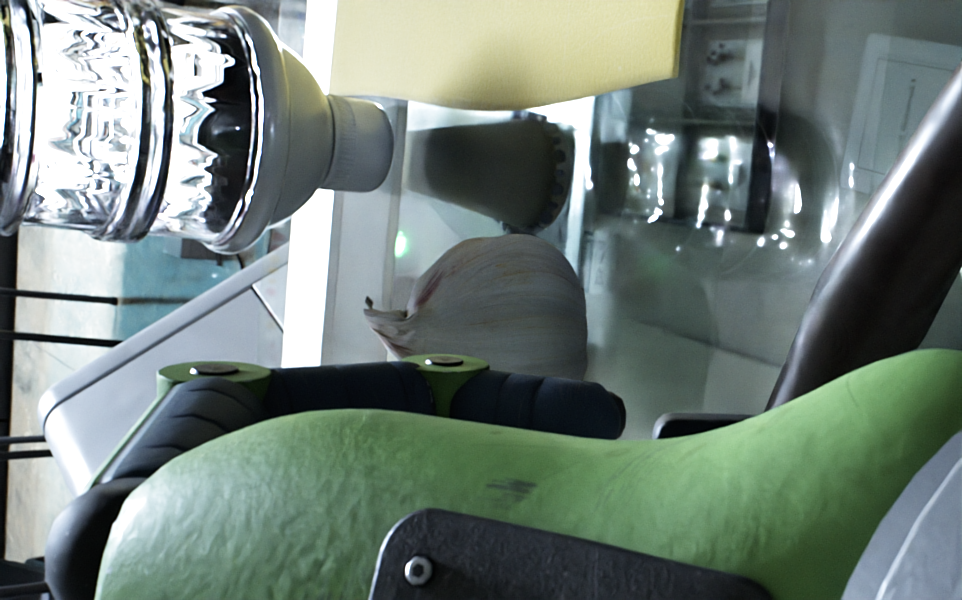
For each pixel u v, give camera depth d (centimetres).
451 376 23.1
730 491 12.5
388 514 13.5
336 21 47.2
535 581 12.7
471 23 40.6
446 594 12.9
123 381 111.6
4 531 461.5
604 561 12.5
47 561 15.2
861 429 12.5
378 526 13.4
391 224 52.4
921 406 12.5
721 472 12.8
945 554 10.4
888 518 11.2
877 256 25.3
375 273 51.8
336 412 14.8
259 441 14.6
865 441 12.4
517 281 33.8
